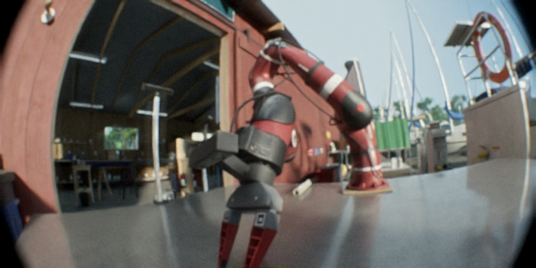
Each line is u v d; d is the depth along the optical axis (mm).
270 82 675
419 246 190
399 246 219
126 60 3076
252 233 214
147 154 5520
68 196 1961
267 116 322
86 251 161
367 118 523
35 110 210
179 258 260
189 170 2930
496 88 1841
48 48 217
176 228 408
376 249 239
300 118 2720
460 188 323
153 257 242
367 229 329
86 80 2685
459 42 926
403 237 242
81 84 2648
